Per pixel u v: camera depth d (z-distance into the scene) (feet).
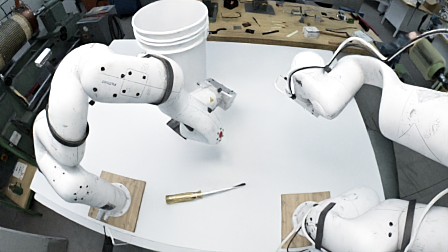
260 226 1.612
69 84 0.964
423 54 4.902
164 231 1.580
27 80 4.733
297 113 2.606
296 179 1.951
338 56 4.291
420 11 7.776
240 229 1.603
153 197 1.843
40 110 5.952
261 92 2.896
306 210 1.474
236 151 2.250
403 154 4.378
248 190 1.906
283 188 1.891
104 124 2.498
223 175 2.042
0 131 3.486
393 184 2.942
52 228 3.121
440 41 5.659
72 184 0.995
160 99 1.122
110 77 0.862
